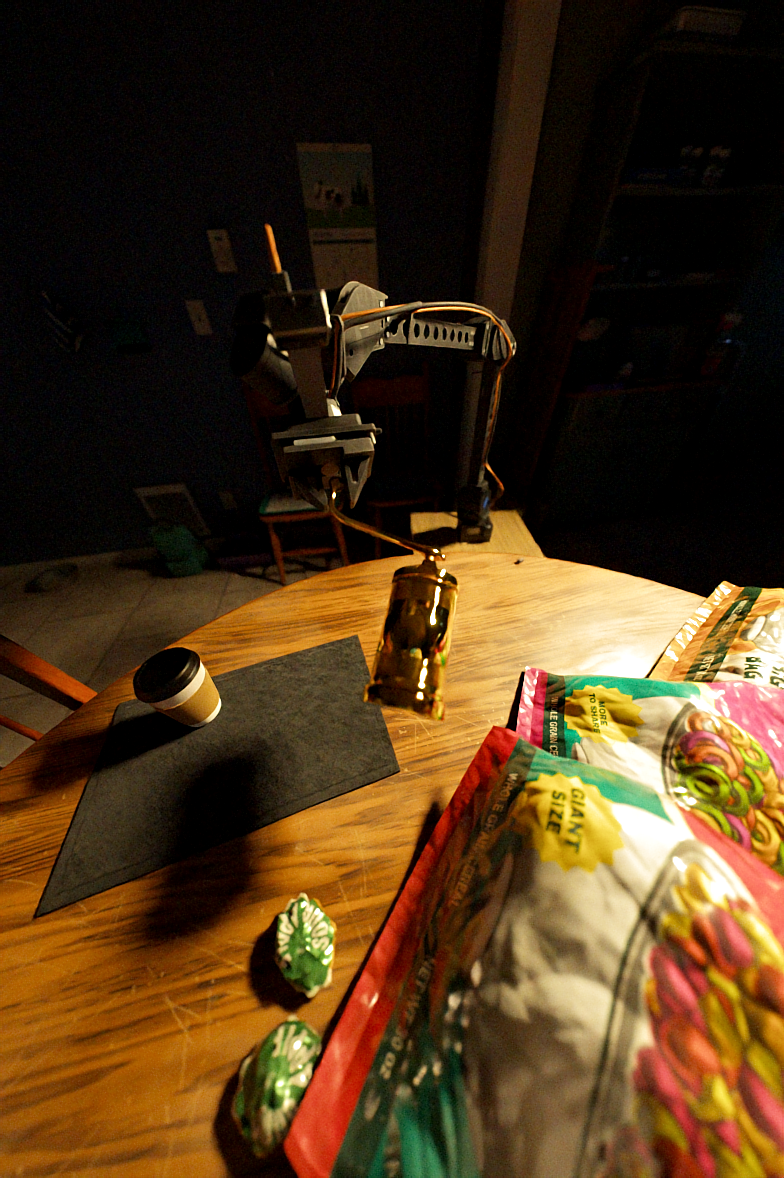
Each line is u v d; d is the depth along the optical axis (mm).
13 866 292
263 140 1073
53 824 316
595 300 1543
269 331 264
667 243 1453
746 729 266
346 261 1293
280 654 469
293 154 1104
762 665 320
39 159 1014
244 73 987
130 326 1291
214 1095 199
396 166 1166
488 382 687
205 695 359
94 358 1345
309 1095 184
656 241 1440
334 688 416
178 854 290
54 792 338
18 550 1807
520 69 913
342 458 299
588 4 1026
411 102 1082
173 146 1047
